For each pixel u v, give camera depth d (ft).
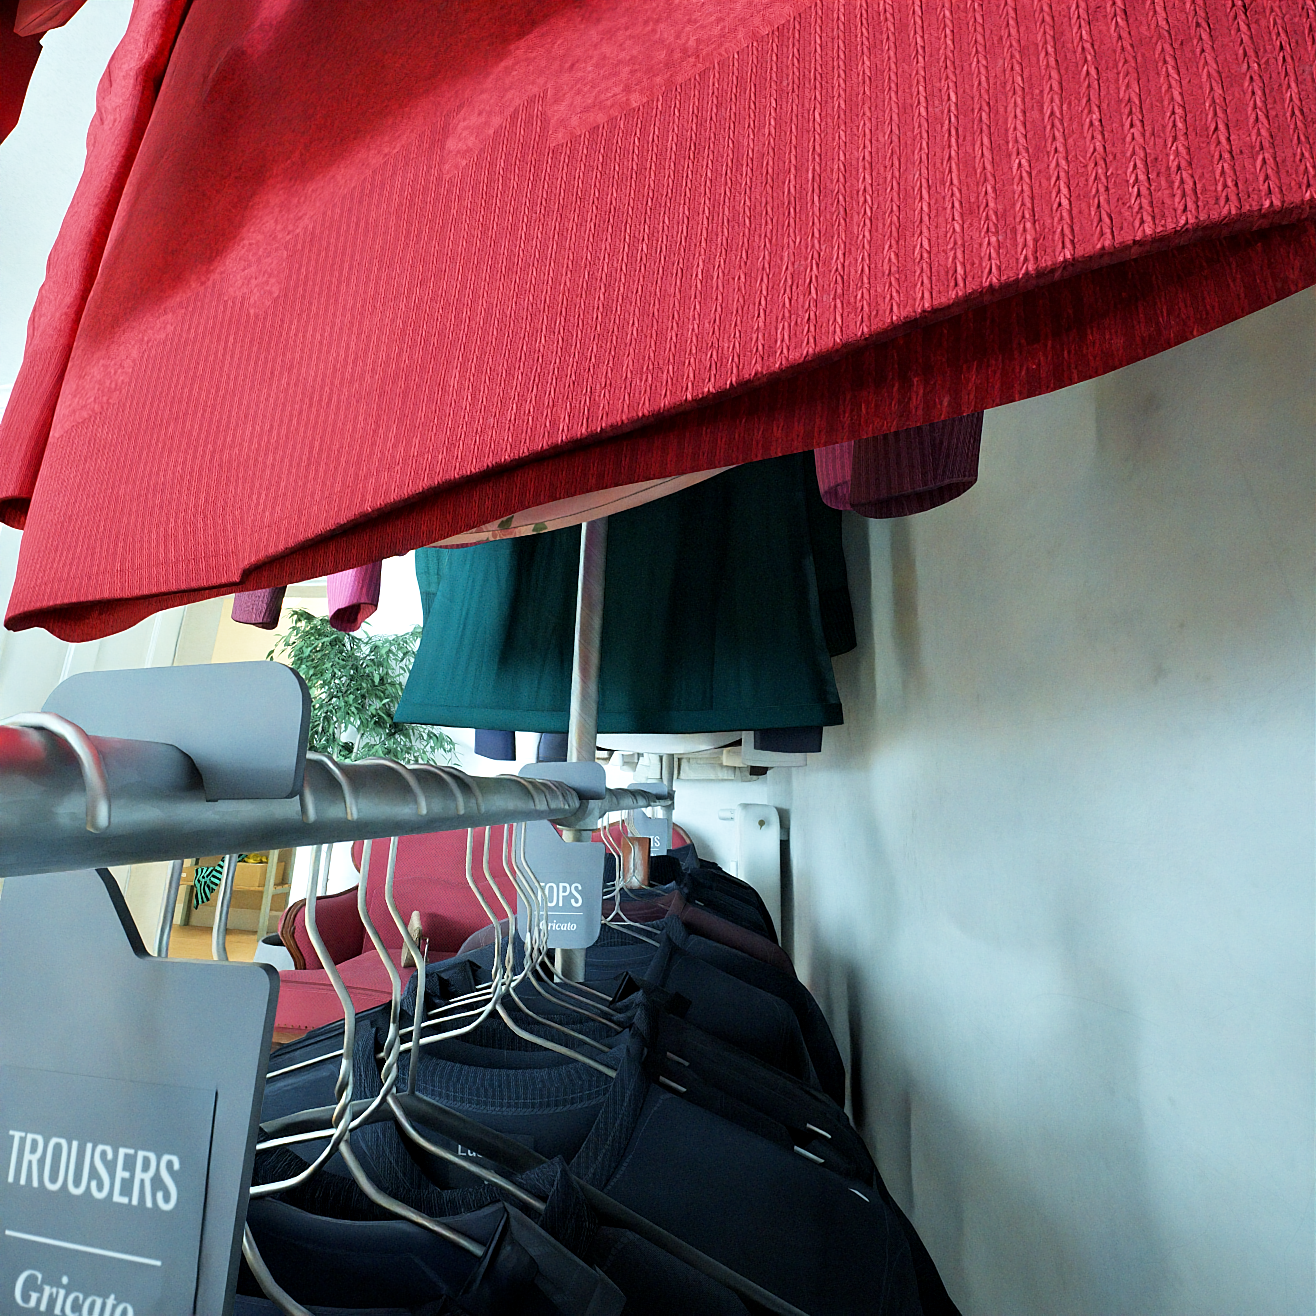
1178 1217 0.846
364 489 0.460
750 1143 0.963
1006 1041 1.395
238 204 0.698
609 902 2.593
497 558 2.318
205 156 0.780
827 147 0.333
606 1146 0.995
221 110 0.792
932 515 1.931
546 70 0.460
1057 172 0.267
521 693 2.165
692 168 0.378
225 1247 0.349
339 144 0.622
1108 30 0.269
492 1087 1.065
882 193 0.310
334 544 0.559
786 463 2.221
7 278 6.437
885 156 0.313
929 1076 1.898
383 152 0.562
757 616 2.098
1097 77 0.267
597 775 1.606
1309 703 0.675
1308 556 0.677
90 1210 0.368
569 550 2.272
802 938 4.789
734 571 2.158
